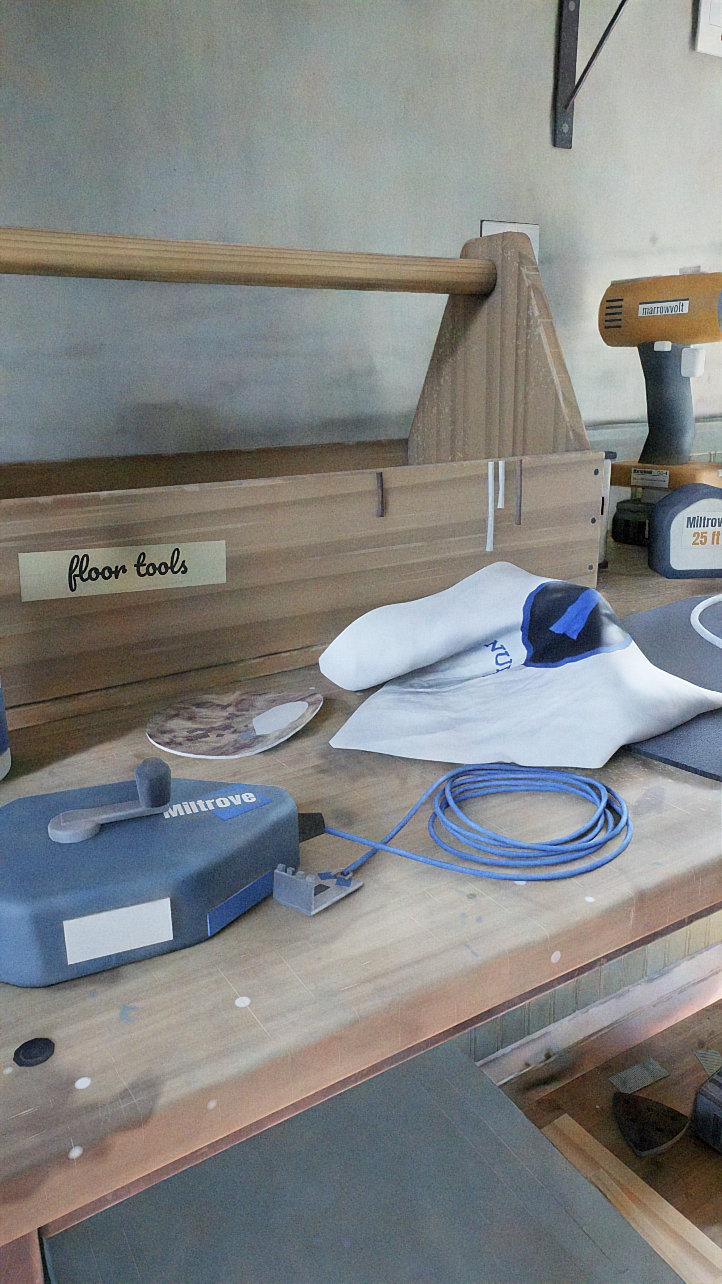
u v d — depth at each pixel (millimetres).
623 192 931
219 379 752
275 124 728
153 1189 742
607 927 298
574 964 293
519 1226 704
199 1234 703
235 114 709
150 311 710
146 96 673
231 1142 265
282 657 533
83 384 696
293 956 273
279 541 513
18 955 255
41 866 269
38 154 645
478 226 850
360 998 254
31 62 630
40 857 274
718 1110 1034
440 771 398
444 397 758
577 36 852
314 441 812
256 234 740
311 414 804
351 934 283
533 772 390
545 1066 1178
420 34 775
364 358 819
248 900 290
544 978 286
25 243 500
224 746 426
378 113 771
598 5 862
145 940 266
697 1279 889
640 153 931
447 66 795
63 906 255
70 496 444
